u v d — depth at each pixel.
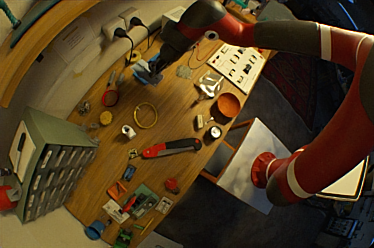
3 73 0.057
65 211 0.414
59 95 0.399
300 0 2.523
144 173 0.537
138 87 0.598
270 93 1.831
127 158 0.536
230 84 0.679
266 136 0.687
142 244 0.613
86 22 0.295
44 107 0.334
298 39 0.193
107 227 0.453
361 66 0.052
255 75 0.705
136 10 0.406
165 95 0.612
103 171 0.507
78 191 0.462
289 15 0.571
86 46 0.375
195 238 1.290
